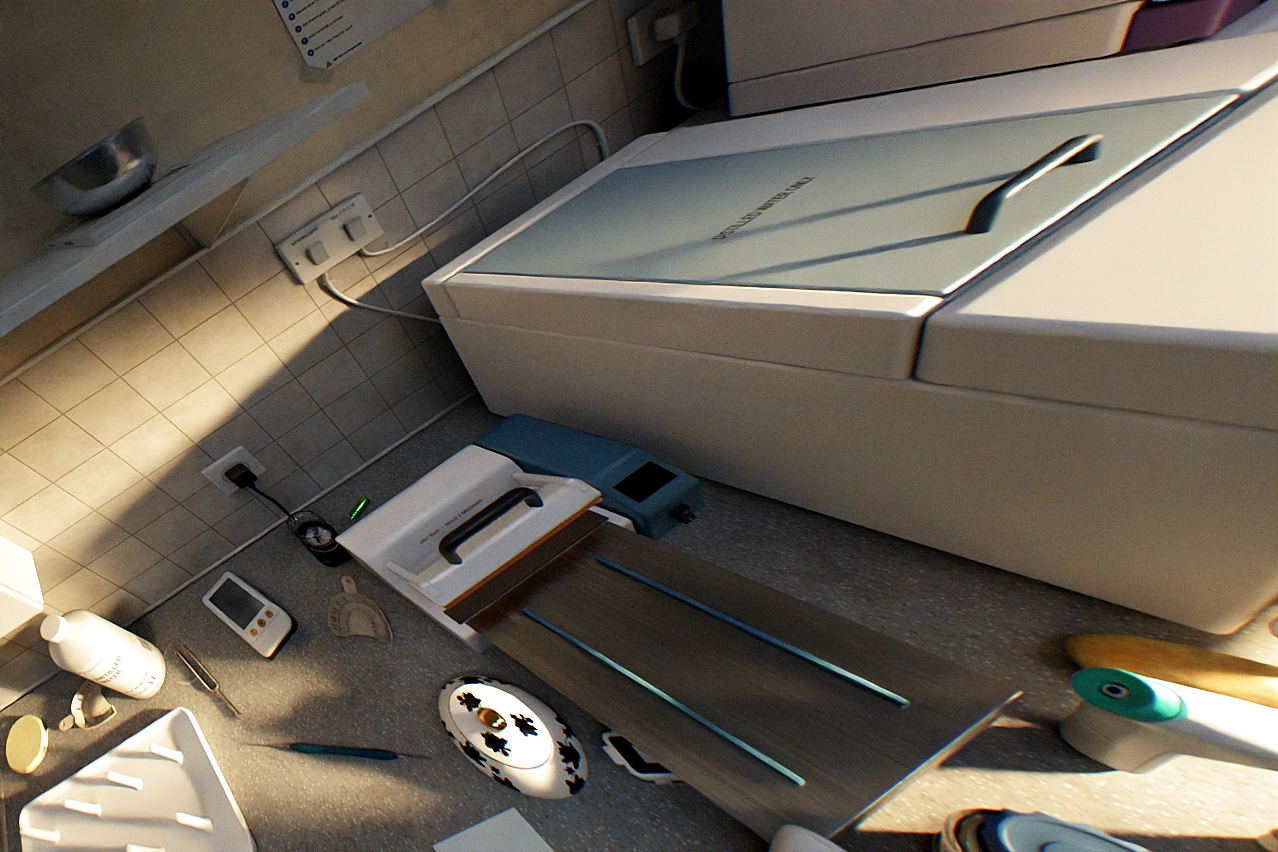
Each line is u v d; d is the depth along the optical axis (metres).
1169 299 0.226
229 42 0.472
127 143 0.334
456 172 0.594
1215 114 0.282
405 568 0.545
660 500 0.462
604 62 0.591
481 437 0.588
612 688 0.386
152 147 0.353
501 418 0.701
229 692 0.590
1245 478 0.236
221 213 0.439
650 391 0.456
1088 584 0.324
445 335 0.699
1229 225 0.236
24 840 0.565
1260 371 0.208
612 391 0.491
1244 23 0.355
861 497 0.391
